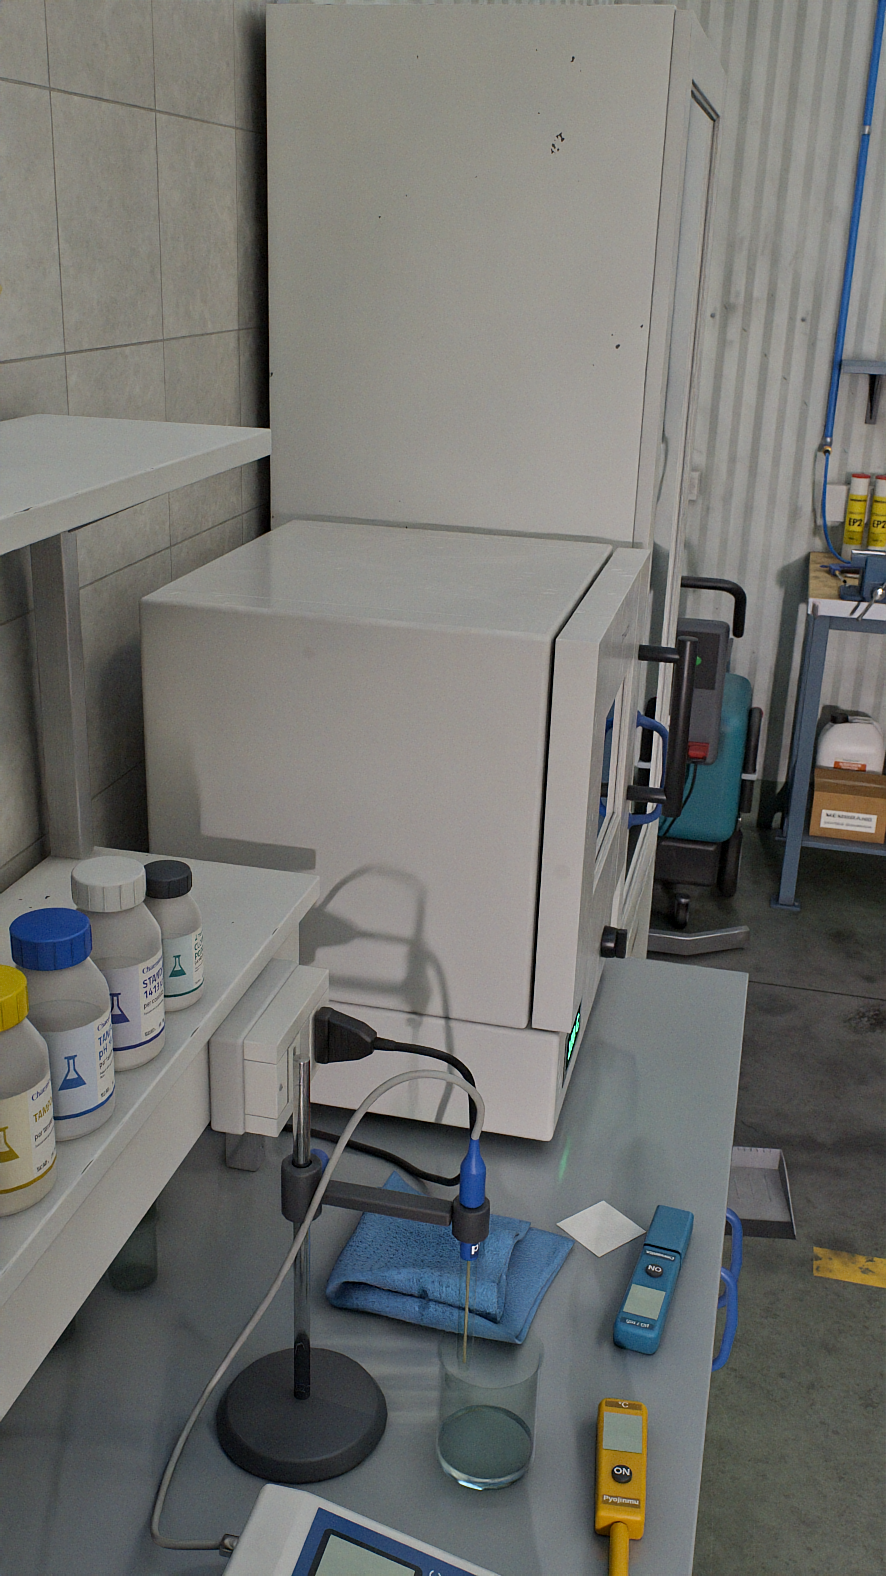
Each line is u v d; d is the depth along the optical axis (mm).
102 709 1359
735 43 3856
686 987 1683
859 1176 2866
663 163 1464
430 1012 1338
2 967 794
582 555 1499
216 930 1136
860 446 4119
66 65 1164
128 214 1297
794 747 4387
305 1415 1028
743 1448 2207
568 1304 1175
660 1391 1089
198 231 1447
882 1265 2615
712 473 4239
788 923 3929
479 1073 1347
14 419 1116
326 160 1537
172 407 1435
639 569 1458
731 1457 2190
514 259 1526
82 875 910
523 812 1248
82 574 1290
